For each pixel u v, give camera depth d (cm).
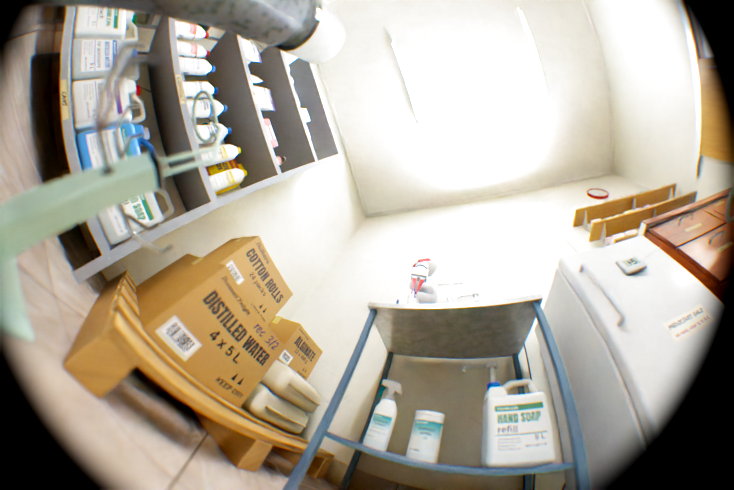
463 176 231.8
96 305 18.2
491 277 110.3
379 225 264.2
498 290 97.5
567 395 14.8
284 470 23.3
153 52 50.6
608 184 116.3
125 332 13.7
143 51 52.8
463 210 220.0
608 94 97.5
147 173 18.3
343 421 54.4
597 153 133.6
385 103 235.9
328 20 46.1
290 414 46.1
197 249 84.9
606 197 102.5
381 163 270.8
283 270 141.2
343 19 204.3
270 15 31.2
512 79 160.3
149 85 61.1
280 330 77.6
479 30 151.6
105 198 12.9
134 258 52.7
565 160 161.7
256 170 104.5
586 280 31.6
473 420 38.8
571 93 128.9
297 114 124.1
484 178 220.7
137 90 38.5
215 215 99.4
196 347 32.0
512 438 16.3
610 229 69.6
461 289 113.1
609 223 69.3
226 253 63.8
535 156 180.7
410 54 197.6
